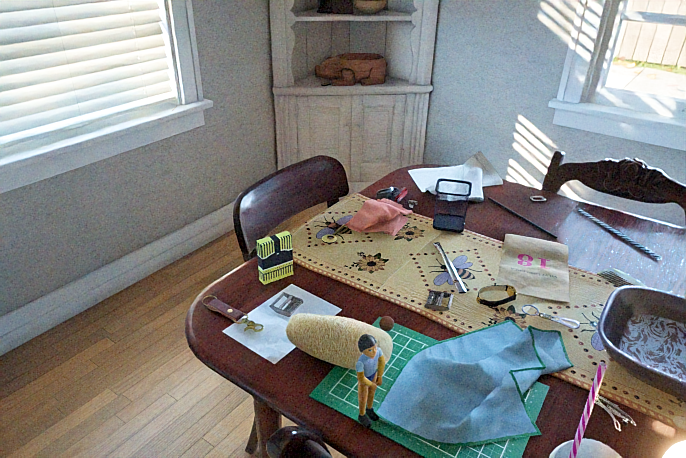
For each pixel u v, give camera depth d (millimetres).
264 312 996
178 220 2455
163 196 2345
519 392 823
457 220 1286
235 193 2702
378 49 2843
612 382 862
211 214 2595
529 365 883
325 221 1280
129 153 2144
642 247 1197
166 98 2208
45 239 1977
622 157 2363
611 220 1315
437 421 786
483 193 1429
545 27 2337
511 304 1027
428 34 2621
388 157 2954
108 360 1941
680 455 660
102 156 2035
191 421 1718
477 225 1284
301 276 1095
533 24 2361
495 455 742
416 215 1317
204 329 954
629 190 1379
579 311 1013
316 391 832
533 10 2339
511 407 806
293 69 2742
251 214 1198
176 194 2399
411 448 749
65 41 1851
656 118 2205
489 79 2570
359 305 1018
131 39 2020
